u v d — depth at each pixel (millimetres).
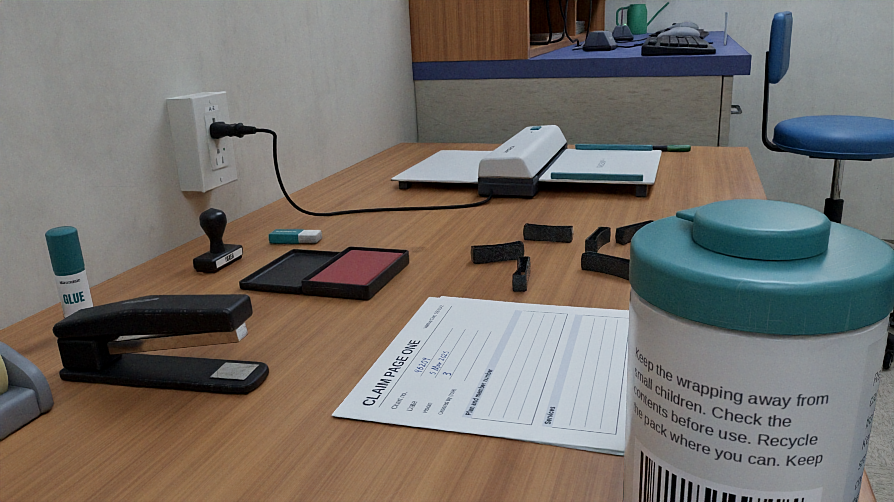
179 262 815
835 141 1905
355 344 588
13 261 662
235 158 983
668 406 291
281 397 510
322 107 1208
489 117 1569
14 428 476
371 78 1386
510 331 594
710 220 289
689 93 1425
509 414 471
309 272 754
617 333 581
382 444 448
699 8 2715
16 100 655
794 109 2720
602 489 396
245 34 987
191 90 887
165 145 849
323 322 634
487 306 647
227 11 946
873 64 2591
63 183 711
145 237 826
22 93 660
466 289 695
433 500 393
